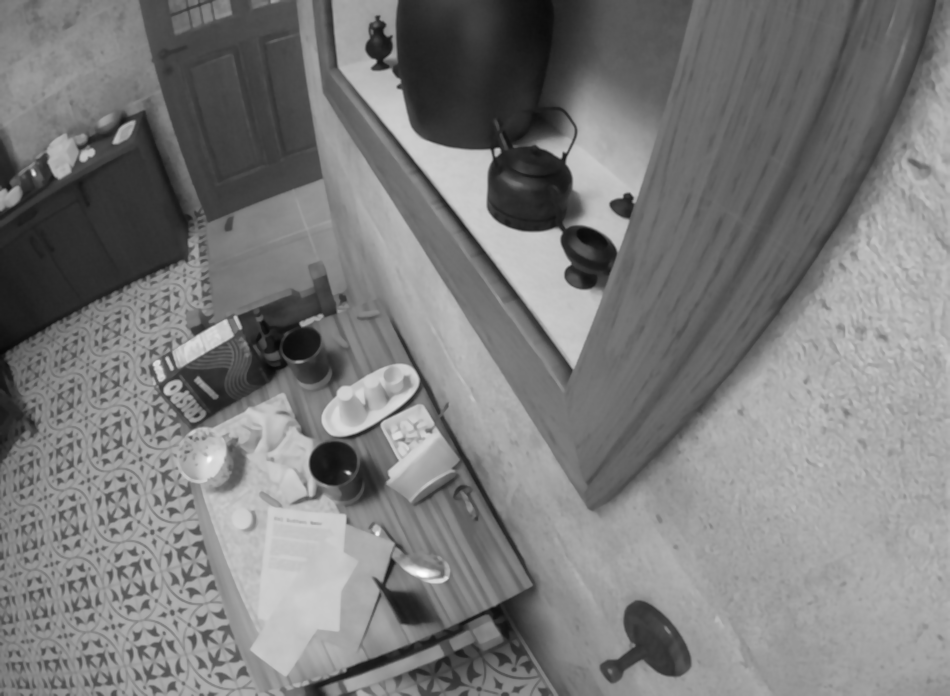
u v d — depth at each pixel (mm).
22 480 1303
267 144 2082
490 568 701
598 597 490
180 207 2222
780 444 188
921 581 104
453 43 424
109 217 1659
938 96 66
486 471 775
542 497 552
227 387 813
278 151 2153
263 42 1660
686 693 340
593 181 526
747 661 241
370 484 780
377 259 1005
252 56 1674
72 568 1144
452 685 1135
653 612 352
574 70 514
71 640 953
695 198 169
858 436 141
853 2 68
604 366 283
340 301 1979
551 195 397
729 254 163
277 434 787
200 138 1833
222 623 1171
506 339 419
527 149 439
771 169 129
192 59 1506
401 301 916
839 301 138
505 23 408
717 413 228
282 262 2037
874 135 86
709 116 144
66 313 1881
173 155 1982
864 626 137
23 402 1543
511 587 682
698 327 197
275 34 1661
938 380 99
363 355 941
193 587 1229
